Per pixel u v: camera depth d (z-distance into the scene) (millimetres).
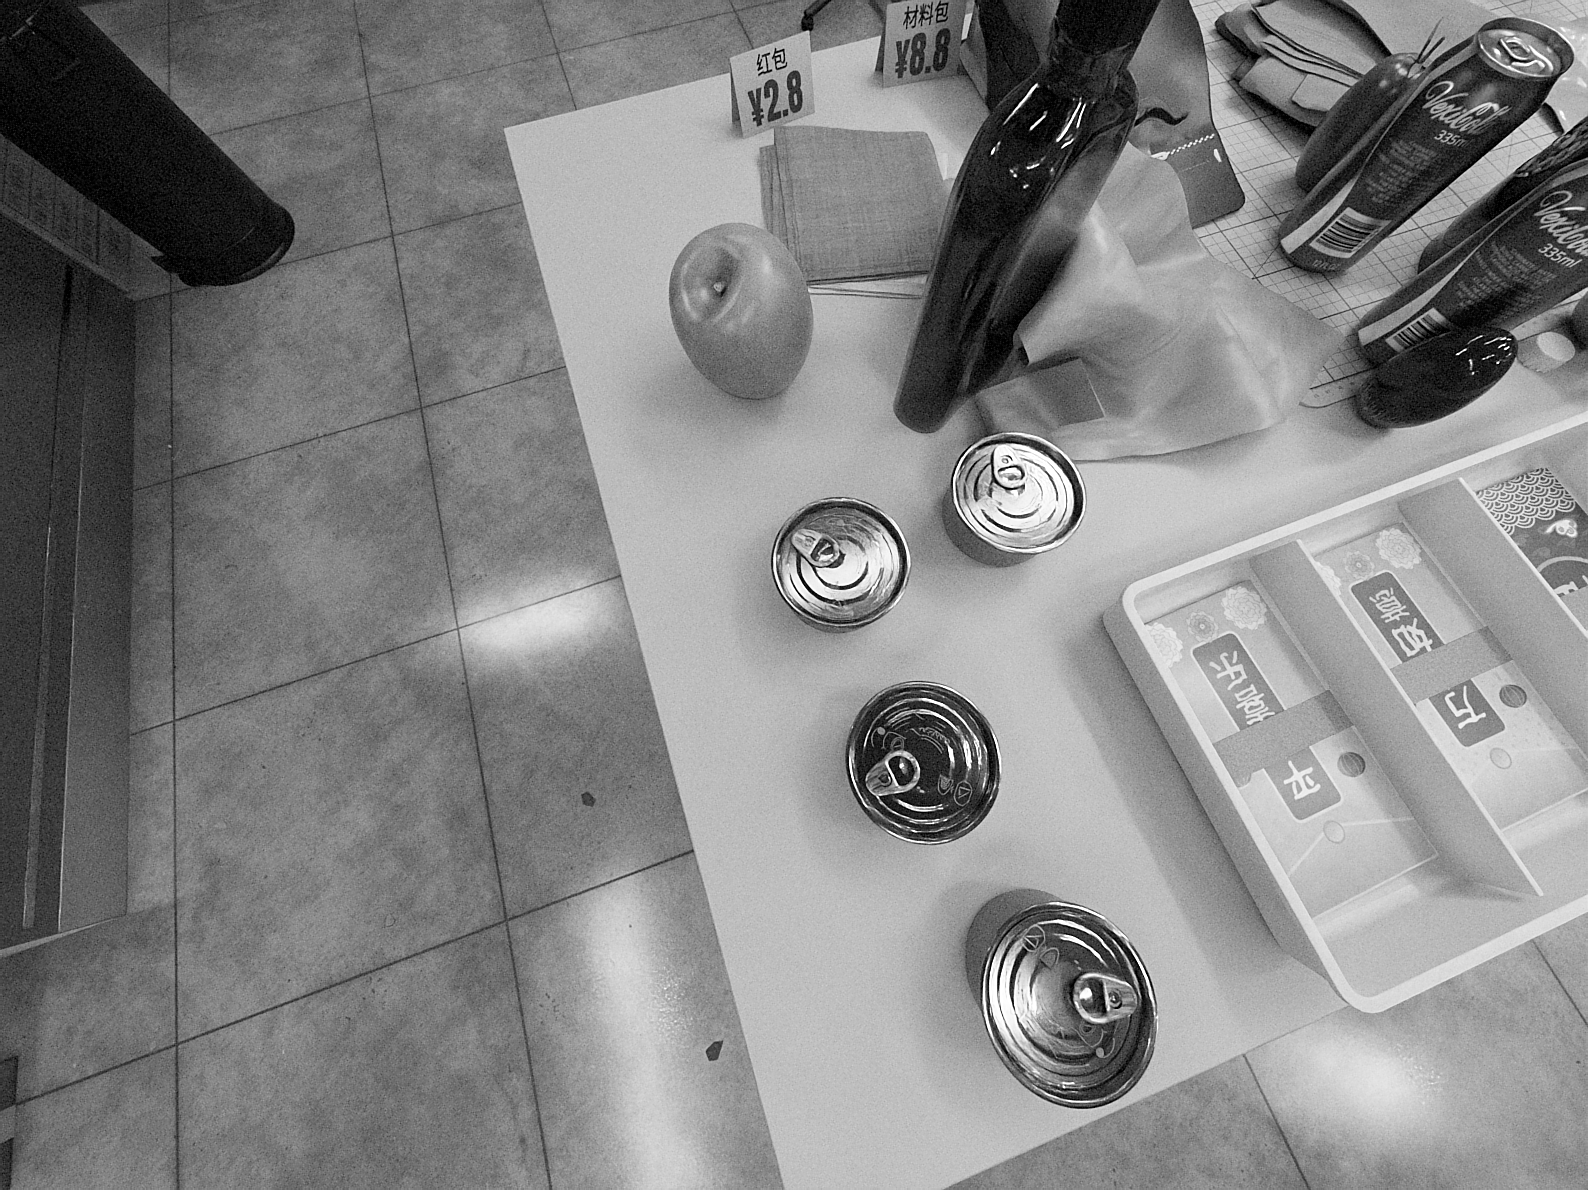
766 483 343
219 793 1007
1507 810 275
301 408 1251
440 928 939
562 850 973
